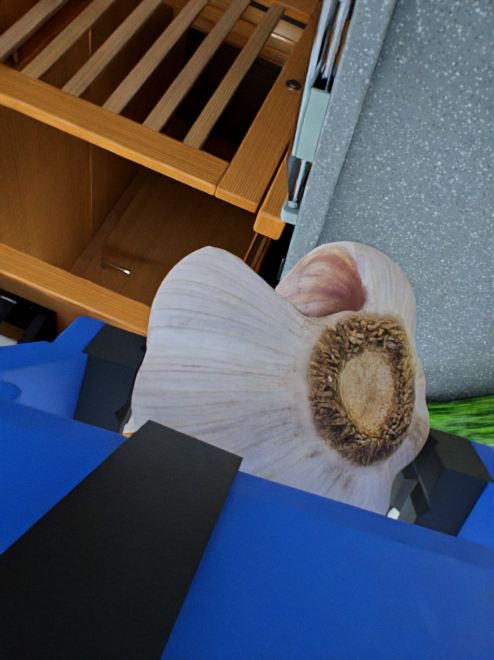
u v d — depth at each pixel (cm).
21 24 90.7
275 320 8.5
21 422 5.7
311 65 50.7
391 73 32.2
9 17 120.5
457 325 46.9
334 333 8.8
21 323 113.9
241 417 8.2
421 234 40.6
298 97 97.2
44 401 8.9
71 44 91.3
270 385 8.3
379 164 37.2
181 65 232.3
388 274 10.0
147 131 84.8
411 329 9.9
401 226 40.6
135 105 198.9
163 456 5.8
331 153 35.9
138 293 204.2
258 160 87.2
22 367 8.2
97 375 9.5
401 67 31.7
